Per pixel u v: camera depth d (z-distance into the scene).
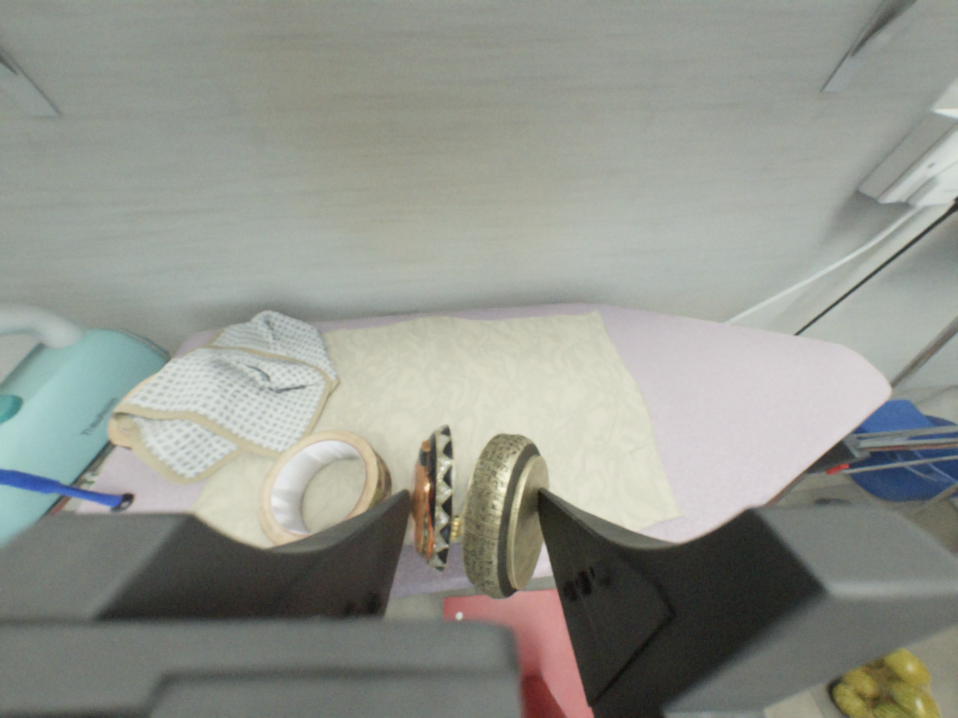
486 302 0.490
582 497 0.300
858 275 0.544
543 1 0.239
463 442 0.334
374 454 0.271
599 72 0.278
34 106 0.251
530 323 0.444
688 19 0.257
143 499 0.299
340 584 0.074
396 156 0.312
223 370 0.326
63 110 0.257
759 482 0.309
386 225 0.369
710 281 0.512
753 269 0.501
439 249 0.404
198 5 0.221
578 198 0.370
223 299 0.427
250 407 0.323
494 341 0.424
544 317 0.451
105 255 0.358
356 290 0.441
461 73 0.267
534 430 0.343
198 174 0.305
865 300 0.606
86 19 0.220
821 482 1.165
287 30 0.236
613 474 0.313
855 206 0.426
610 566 0.072
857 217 0.442
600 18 0.250
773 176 0.377
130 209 0.322
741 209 0.409
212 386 0.305
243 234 0.357
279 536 0.232
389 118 0.287
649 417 0.352
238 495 0.300
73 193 0.305
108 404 0.346
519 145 0.317
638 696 0.064
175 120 0.270
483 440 0.335
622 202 0.381
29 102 0.249
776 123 0.329
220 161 0.298
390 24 0.240
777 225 0.436
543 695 0.691
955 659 0.867
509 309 0.465
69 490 0.255
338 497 0.299
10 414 0.288
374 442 0.334
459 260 0.421
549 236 0.407
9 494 0.279
